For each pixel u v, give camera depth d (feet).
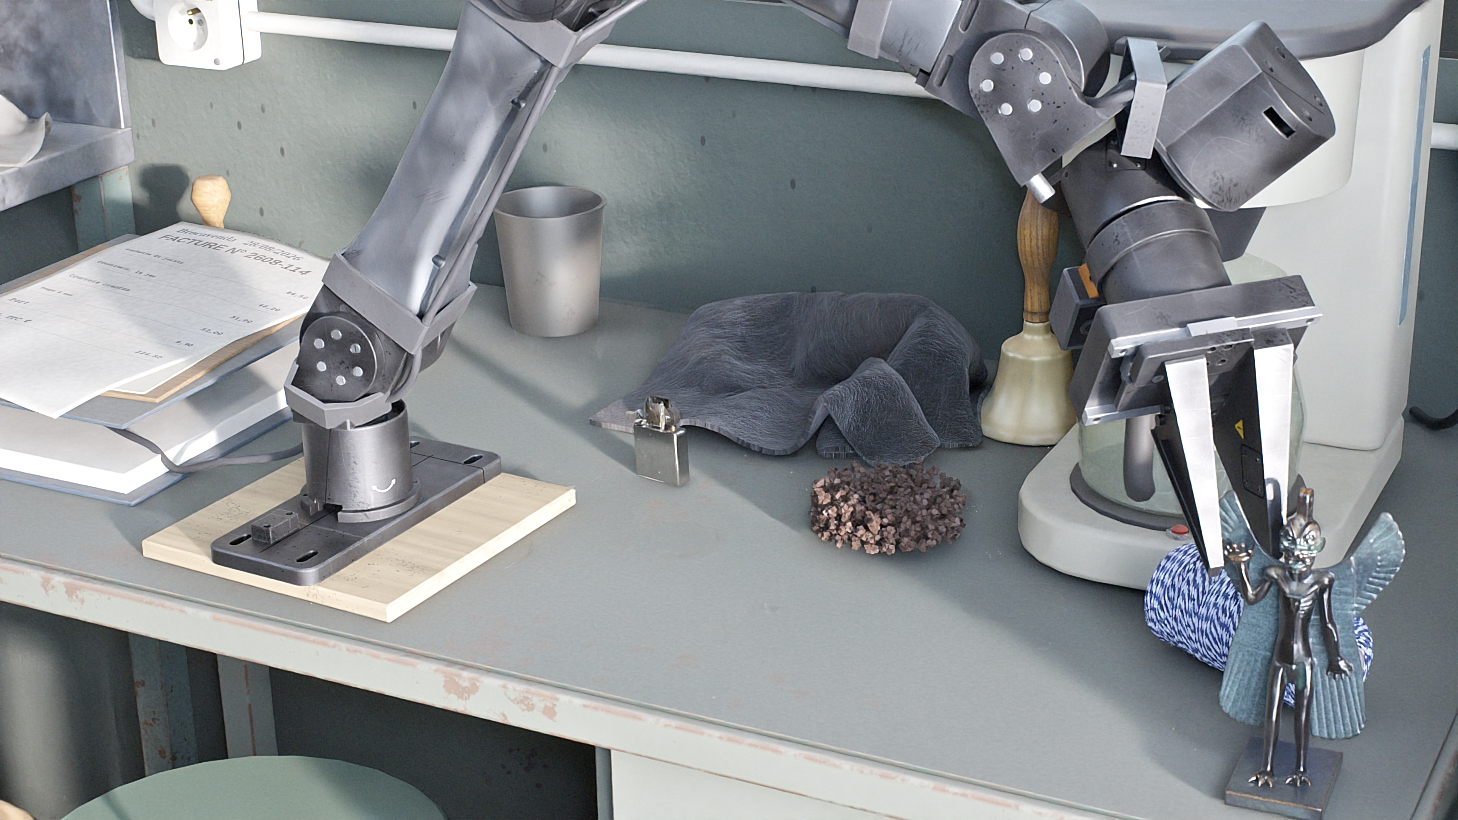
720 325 5.211
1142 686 3.836
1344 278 4.329
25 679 7.244
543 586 4.235
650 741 3.805
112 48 6.153
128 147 6.260
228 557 4.242
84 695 7.143
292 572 4.169
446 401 5.118
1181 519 4.144
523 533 4.426
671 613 4.122
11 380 4.753
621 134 5.573
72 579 4.328
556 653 3.988
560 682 3.890
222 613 4.181
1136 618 4.067
